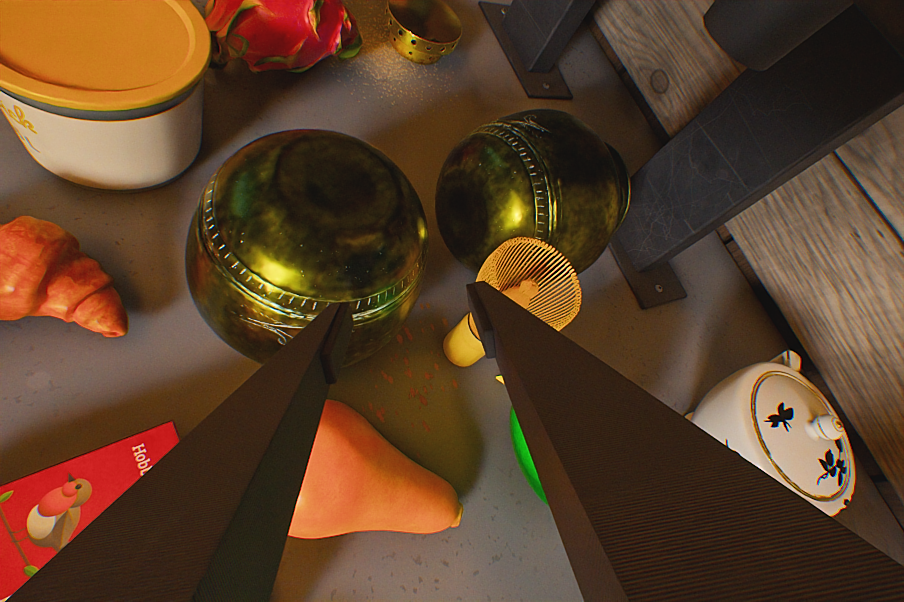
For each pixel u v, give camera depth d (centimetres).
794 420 32.9
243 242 20.8
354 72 44.5
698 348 45.6
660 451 5.1
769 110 34.2
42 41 24.7
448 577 28.5
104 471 21.9
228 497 5.2
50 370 25.7
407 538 28.6
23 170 29.6
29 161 30.0
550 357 7.6
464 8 56.3
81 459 21.7
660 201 42.9
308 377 8.4
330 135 24.0
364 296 22.5
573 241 31.5
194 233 22.7
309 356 9.0
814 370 49.8
